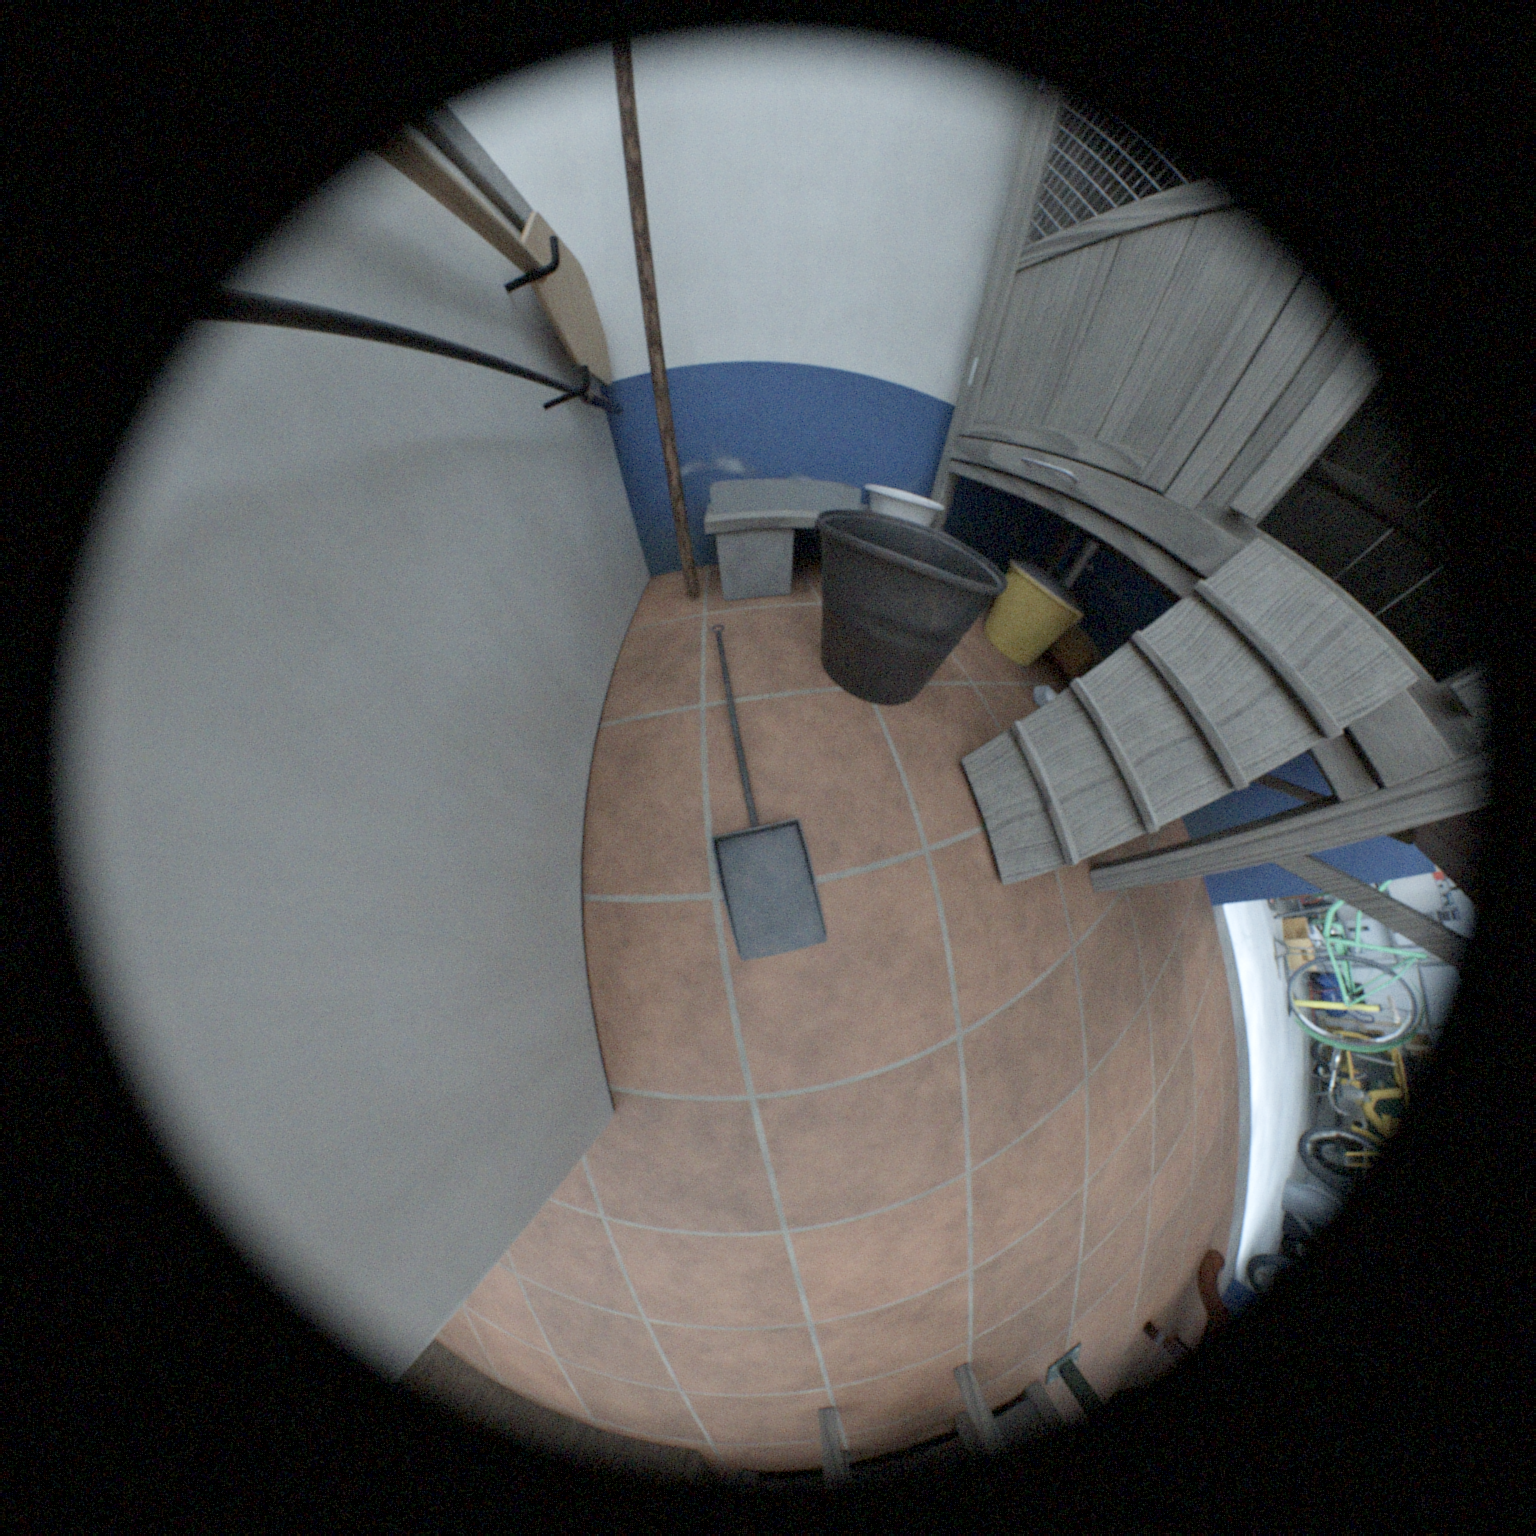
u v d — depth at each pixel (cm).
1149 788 11.0
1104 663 15.9
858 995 23.5
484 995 8.9
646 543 61.1
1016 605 43.0
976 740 40.6
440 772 11.2
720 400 28.1
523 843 20.2
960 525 59.8
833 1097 16.0
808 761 38.8
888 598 25.3
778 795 36.4
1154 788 10.4
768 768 38.3
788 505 43.8
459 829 12.4
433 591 8.6
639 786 37.0
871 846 32.8
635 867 31.4
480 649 15.3
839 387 25.8
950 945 25.3
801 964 25.9
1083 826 18.2
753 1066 18.9
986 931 25.4
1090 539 34.4
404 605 6.4
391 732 6.8
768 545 48.1
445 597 9.9
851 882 30.7
